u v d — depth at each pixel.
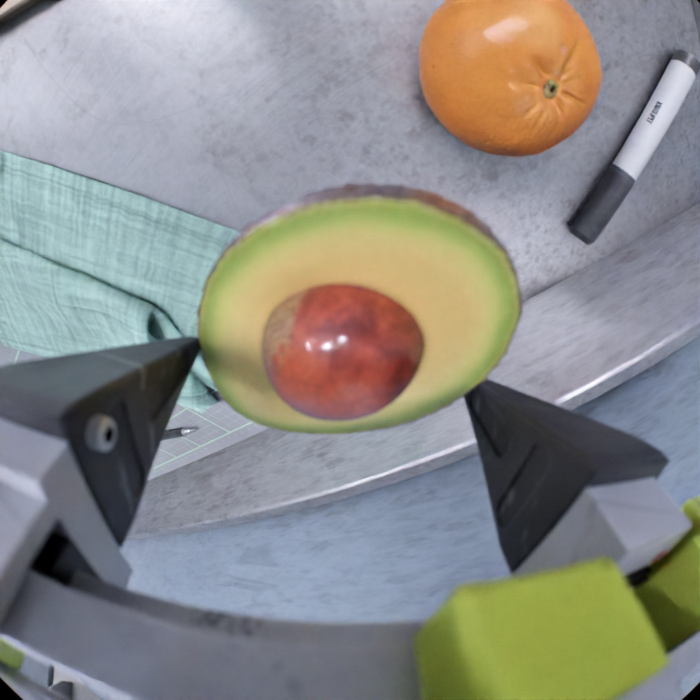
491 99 0.083
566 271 0.194
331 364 0.062
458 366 0.076
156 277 0.172
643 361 0.142
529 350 0.187
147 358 0.064
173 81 0.104
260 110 0.120
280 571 0.224
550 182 0.150
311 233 0.058
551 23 0.060
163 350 0.073
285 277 0.066
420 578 0.168
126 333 0.179
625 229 0.170
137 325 0.172
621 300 0.163
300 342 0.064
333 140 0.133
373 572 0.187
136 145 0.120
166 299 0.184
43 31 0.067
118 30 0.080
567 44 0.063
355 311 0.062
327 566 0.206
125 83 0.098
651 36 0.082
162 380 0.069
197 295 0.185
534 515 0.055
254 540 0.257
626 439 0.055
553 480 0.053
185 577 0.273
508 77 0.075
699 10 0.075
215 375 0.095
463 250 0.055
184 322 0.198
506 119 0.088
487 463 0.078
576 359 0.165
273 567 0.229
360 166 0.143
